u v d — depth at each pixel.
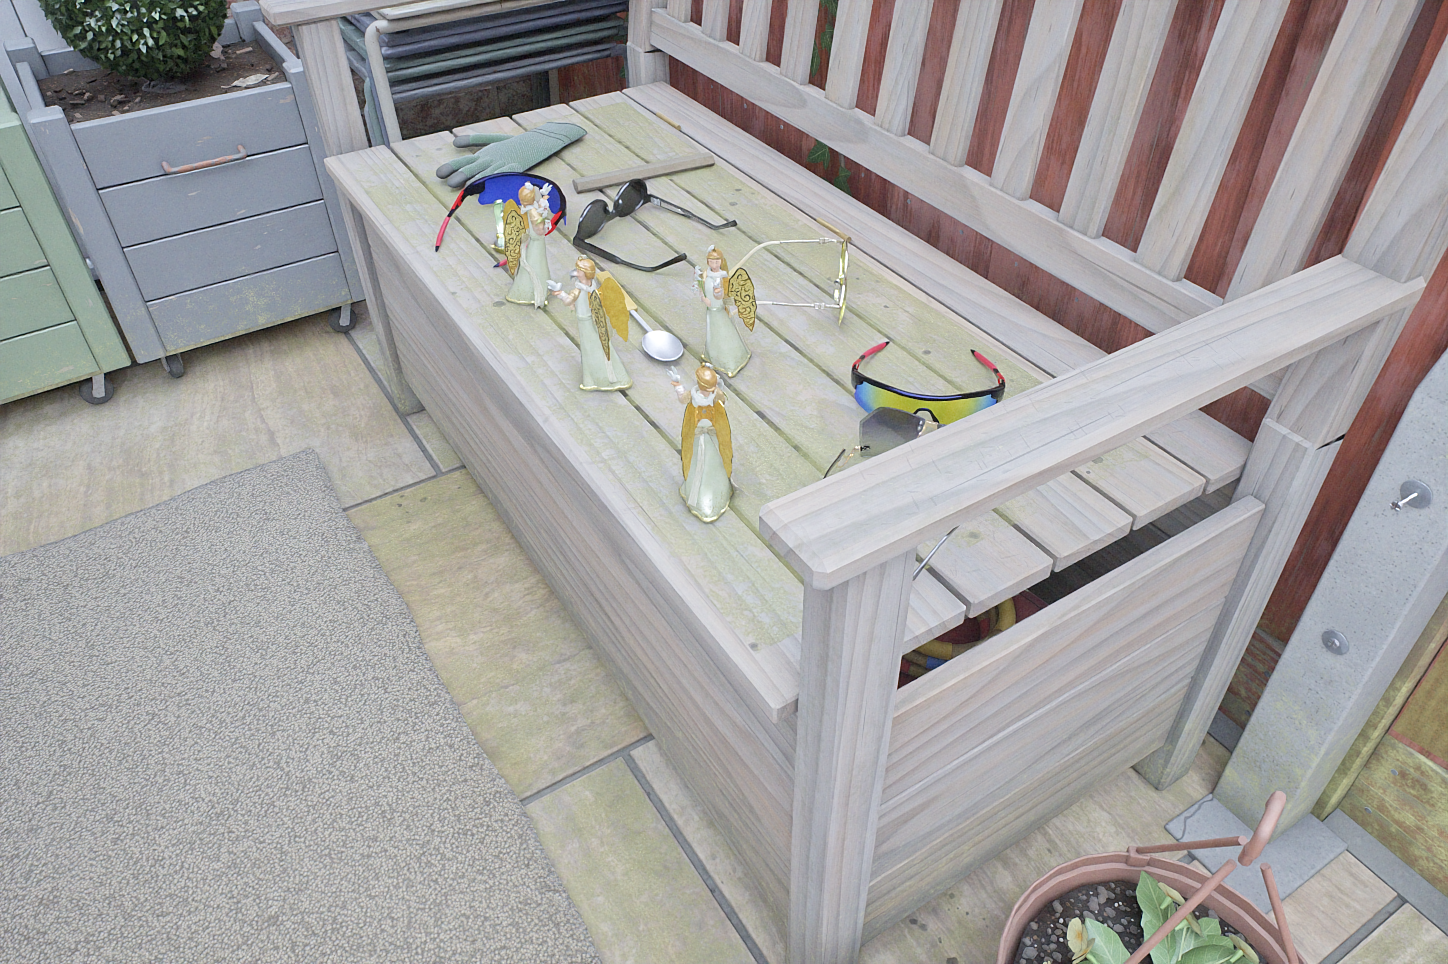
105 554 1.481
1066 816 1.170
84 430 1.713
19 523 1.545
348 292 1.854
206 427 1.717
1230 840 0.747
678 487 0.907
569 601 1.271
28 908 1.090
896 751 0.789
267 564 1.469
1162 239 0.954
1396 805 1.094
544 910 1.080
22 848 1.142
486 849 1.132
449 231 1.268
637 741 1.253
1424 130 0.740
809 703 0.713
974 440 0.641
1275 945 0.922
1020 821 1.031
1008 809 0.993
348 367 1.845
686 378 1.033
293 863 1.126
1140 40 0.923
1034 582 0.842
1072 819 1.167
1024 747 0.927
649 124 1.513
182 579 1.446
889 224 1.276
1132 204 1.116
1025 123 1.051
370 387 1.799
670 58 1.816
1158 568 0.868
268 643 1.360
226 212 1.670
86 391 1.738
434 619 1.397
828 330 1.096
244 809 1.176
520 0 1.557
